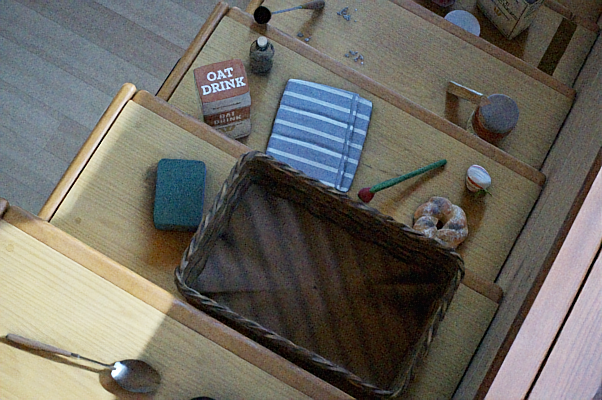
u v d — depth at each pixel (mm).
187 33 2557
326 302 1438
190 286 1422
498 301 1462
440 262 1398
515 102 1946
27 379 1209
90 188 1468
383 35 1966
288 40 1748
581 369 960
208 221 1343
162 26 2558
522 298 1305
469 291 1460
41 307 1232
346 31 1964
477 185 1659
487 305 1456
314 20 1966
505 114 1805
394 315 1439
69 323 1229
